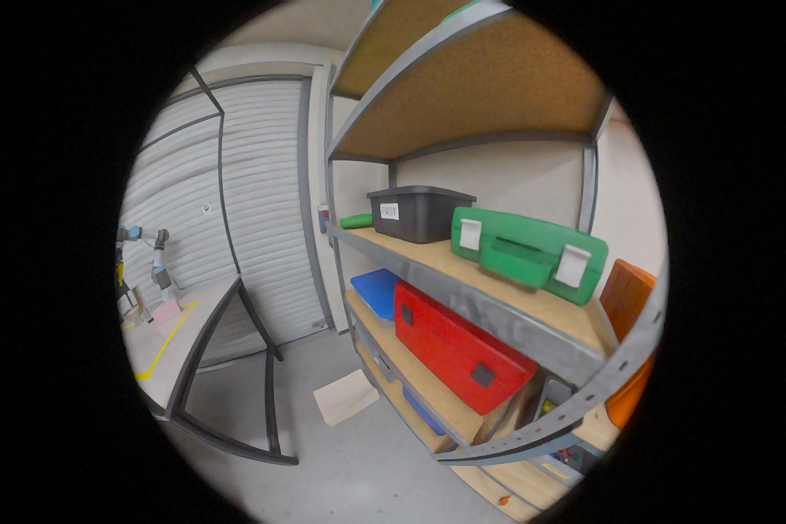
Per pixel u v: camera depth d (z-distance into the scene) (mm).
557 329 83
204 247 506
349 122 308
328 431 529
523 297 137
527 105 137
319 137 643
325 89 503
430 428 515
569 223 232
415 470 355
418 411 586
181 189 274
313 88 478
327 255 982
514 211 377
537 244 135
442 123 334
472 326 293
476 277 188
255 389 626
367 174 947
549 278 133
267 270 859
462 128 342
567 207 225
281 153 659
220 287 471
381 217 429
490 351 232
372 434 547
